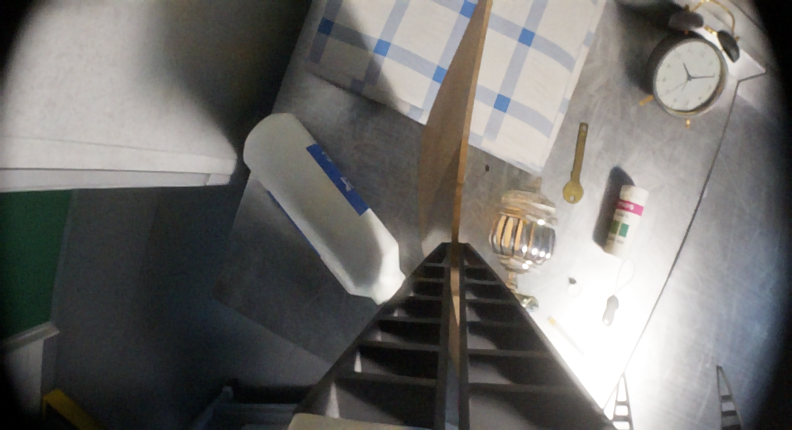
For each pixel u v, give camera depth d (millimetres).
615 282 474
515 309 118
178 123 387
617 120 457
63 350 1632
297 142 428
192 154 434
